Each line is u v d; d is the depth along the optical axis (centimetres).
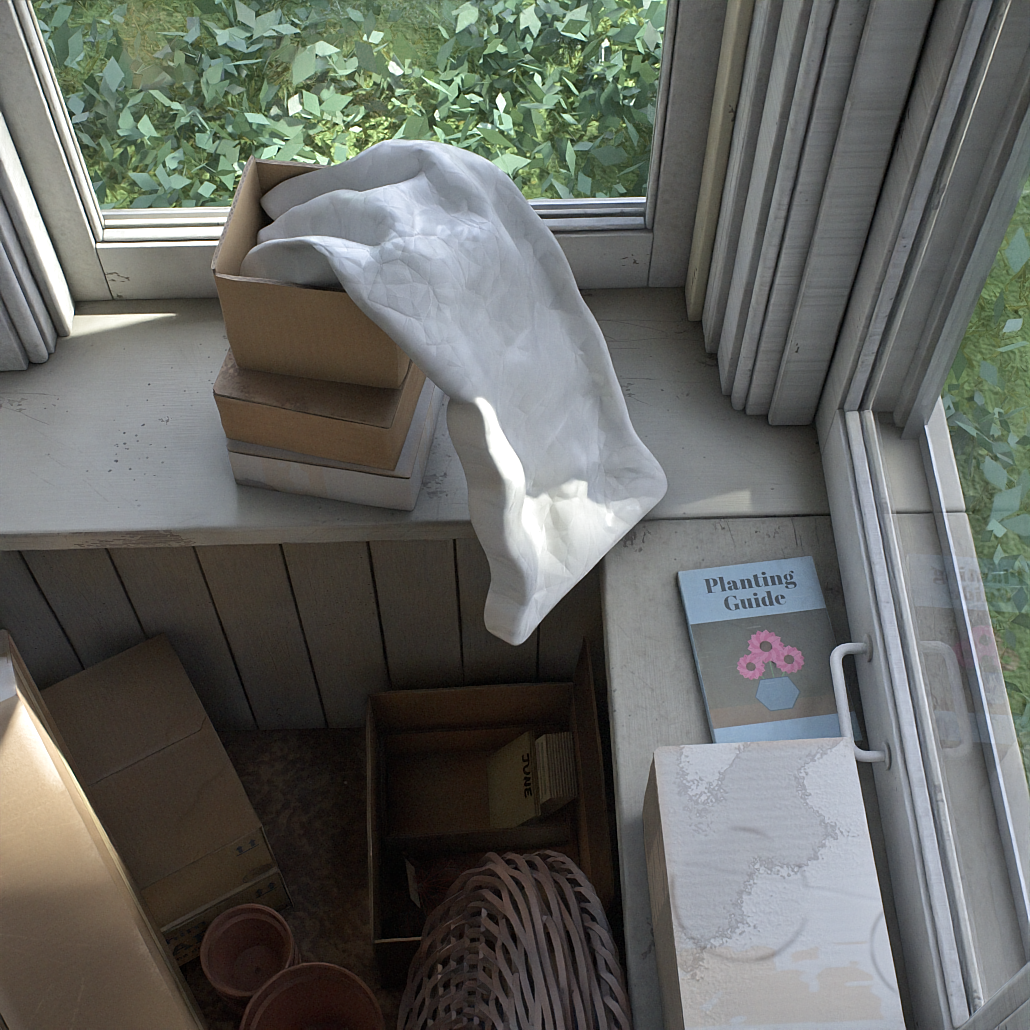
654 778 106.2
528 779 184.1
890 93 102.1
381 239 110.7
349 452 125.2
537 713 187.3
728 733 118.8
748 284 123.9
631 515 127.6
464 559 160.7
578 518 123.8
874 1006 97.0
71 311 141.0
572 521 123.7
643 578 127.3
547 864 125.2
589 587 166.7
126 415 136.2
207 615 169.6
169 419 135.9
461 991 127.5
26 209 127.9
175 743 165.3
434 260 109.1
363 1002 162.5
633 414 136.1
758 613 124.3
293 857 187.9
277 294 114.4
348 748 195.5
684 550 128.7
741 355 130.3
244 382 123.0
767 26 107.4
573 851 187.7
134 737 165.1
